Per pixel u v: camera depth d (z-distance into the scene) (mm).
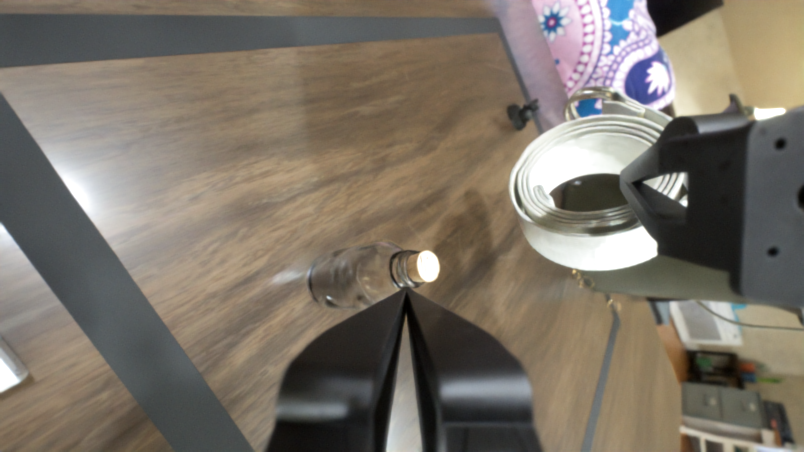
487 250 367
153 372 153
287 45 242
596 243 170
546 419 377
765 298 74
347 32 288
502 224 402
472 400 64
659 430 653
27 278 133
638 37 719
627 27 717
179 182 177
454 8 434
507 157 449
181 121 184
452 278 316
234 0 221
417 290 281
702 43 3143
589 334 514
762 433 3138
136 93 172
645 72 721
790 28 2556
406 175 302
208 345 171
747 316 3965
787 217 72
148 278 160
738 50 2989
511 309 376
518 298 391
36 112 145
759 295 74
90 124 157
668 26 3052
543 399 382
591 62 717
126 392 146
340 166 253
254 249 196
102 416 140
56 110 150
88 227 149
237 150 202
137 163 166
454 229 334
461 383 66
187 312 167
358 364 70
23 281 132
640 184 165
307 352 74
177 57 189
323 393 64
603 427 478
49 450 128
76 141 152
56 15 156
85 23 163
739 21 2870
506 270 386
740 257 73
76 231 146
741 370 4092
